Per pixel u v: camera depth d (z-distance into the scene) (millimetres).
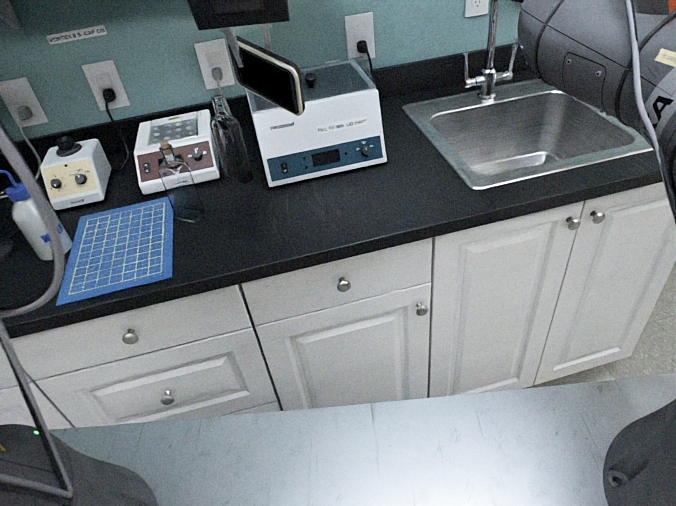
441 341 1266
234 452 671
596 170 1055
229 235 1009
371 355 1231
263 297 1015
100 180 1156
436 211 1000
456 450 641
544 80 588
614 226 1150
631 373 1663
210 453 673
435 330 1230
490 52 1302
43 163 1126
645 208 1139
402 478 620
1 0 1049
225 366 1126
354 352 1206
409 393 1386
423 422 677
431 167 1131
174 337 1024
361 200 1057
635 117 475
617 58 469
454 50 1431
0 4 1040
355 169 1159
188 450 680
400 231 962
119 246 1015
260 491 626
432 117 1328
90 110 1287
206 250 979
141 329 988
